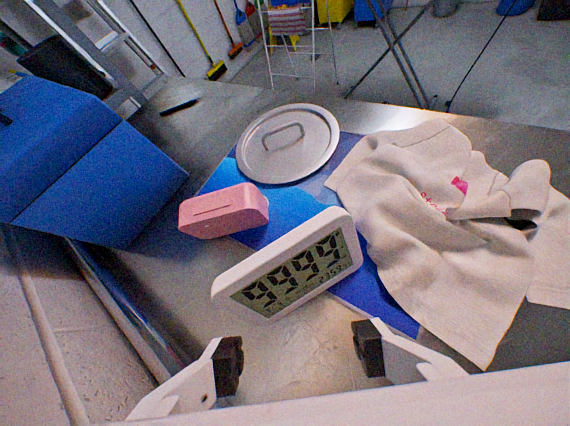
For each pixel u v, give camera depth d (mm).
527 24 1599
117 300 282
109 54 1517
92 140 275
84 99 260
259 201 276
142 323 260
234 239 319
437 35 1829
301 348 230
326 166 339
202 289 296
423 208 219
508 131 287
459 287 215
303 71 2130
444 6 1865
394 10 2232
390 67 1790
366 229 239
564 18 1509
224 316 269
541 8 1576
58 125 244
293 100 455
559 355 176
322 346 225
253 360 236
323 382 211
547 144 264
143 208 370
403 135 299
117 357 248
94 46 534
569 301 188
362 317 228
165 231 369
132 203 351
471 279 210
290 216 311
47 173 252
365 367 82
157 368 224
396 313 219
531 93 1300
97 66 1319
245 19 2254
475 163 262
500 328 193
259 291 194
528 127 282
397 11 2206
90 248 362
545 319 189
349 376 207
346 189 298
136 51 1507
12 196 235
